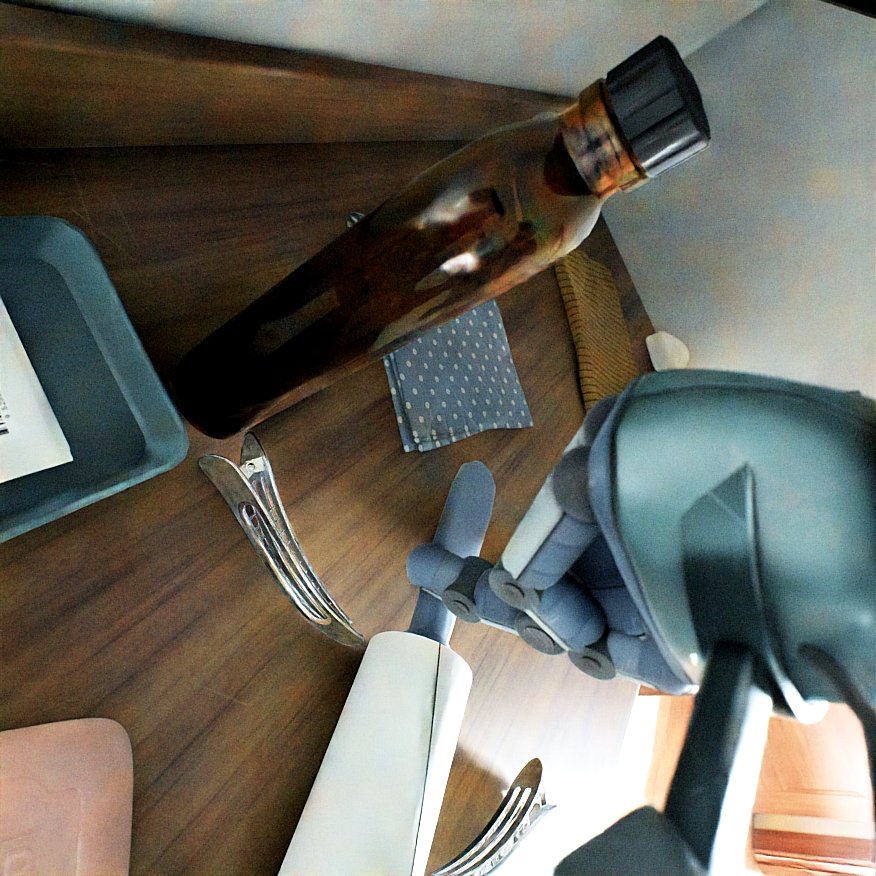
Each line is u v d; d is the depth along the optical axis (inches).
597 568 6.45
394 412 13.94
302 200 13.69
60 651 7.52
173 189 11.00
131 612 8.29
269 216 12.71
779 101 29.53
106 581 8.17
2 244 8.09
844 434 3.79
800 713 4.09
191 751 8.35
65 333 8.58
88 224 9.52
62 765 6.37
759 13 28.59
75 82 8.20
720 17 26.44
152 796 7.82
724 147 31.34
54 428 8.01
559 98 24.20
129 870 7.39
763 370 34.67
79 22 7.76
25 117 8.35
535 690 14.90
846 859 96.76
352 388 13.09
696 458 4.08
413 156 18.30
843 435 3.79
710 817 3.10
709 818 3.10
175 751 8.19
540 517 5.15
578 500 4.75
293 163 13.84
